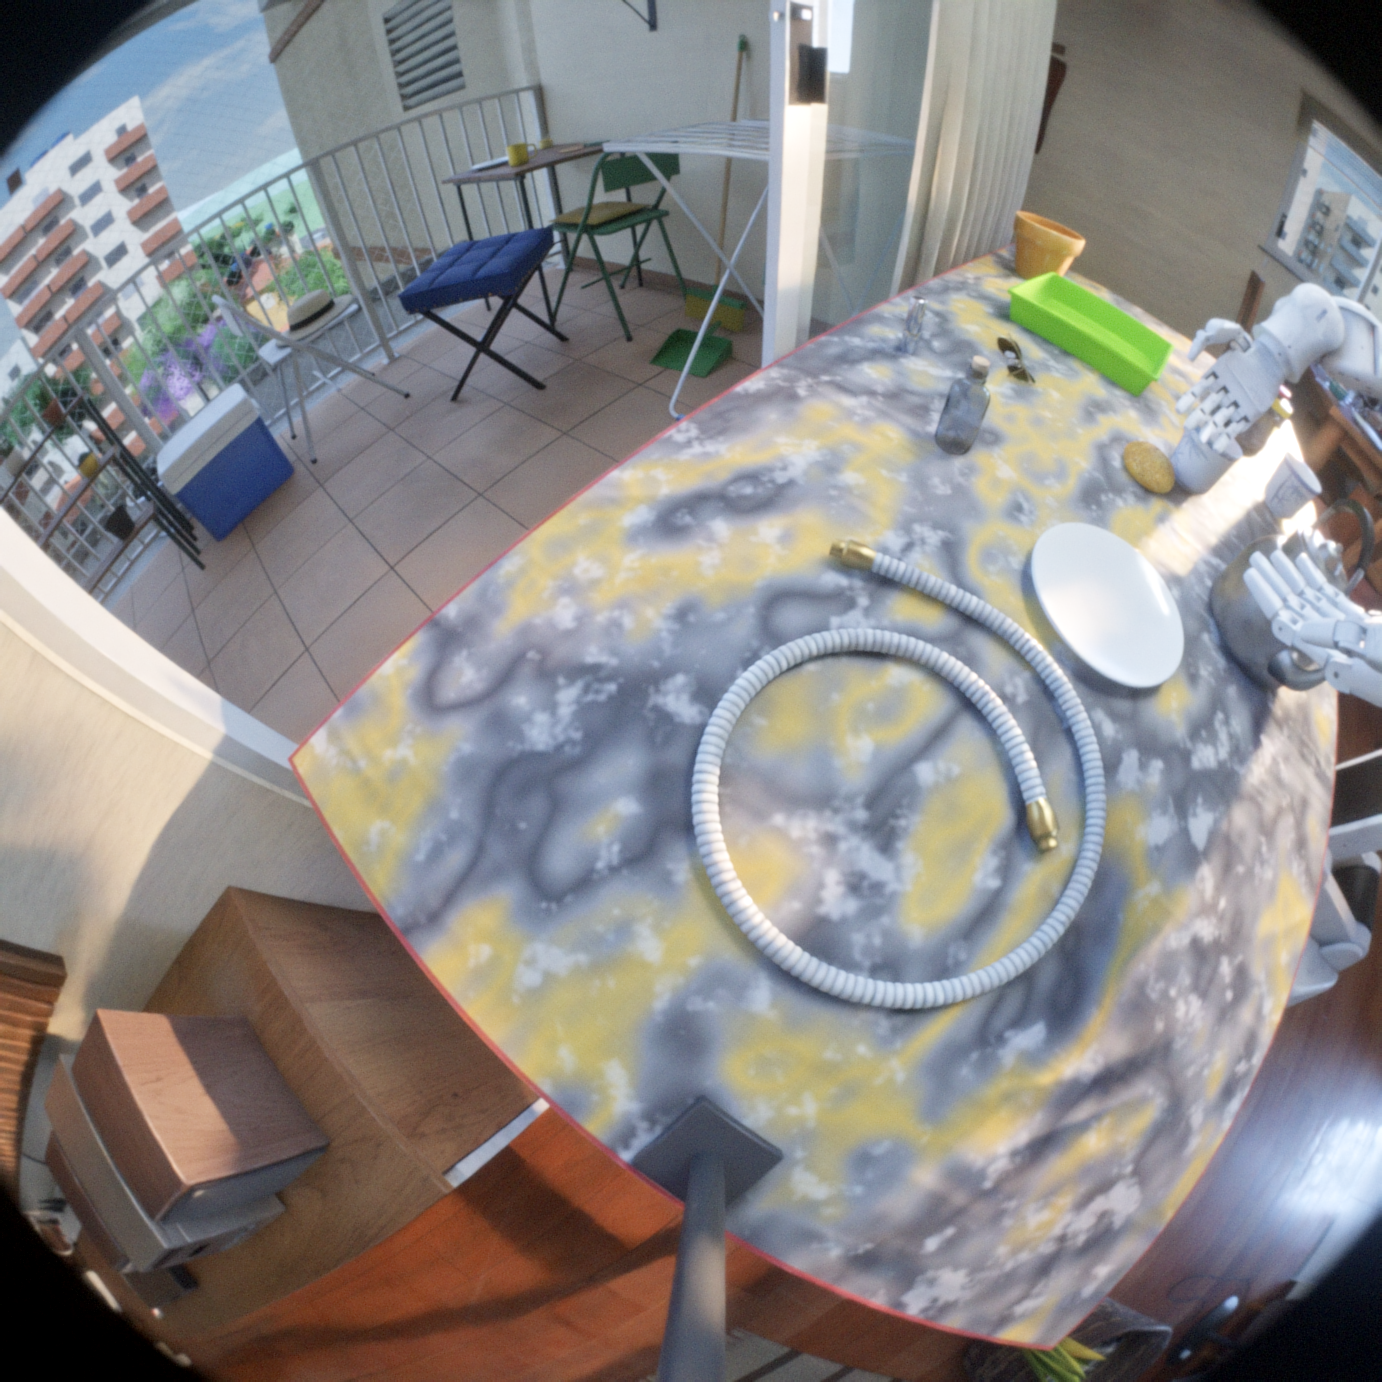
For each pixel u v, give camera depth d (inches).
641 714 13.57
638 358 68.75
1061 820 11.73
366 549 54.02
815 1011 10.14
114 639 9.98
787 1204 7.84
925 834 11.87
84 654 8.35
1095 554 15.31
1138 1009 9.05
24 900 6.47
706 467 17.66
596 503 17.05
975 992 9.56
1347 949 13.53
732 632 14.59
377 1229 10.03
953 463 17.72
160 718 11.78
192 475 48.07
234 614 51.15
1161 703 13.02
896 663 14.00
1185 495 17.53
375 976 22.13
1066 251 24.24
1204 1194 16.25
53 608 6.98
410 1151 12.38
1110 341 24.28
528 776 12.88
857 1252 6.94
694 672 14.07
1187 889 10.33
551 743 13.27
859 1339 16.87
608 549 16.09
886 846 11.80
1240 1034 7.74
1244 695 12.90
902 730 13.12
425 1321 16.27
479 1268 21.11
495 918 11.25
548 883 11.65
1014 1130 8.13
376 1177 11.40
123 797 10.74
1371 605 26.08
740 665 14.12
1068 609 14.28
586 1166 27.09
